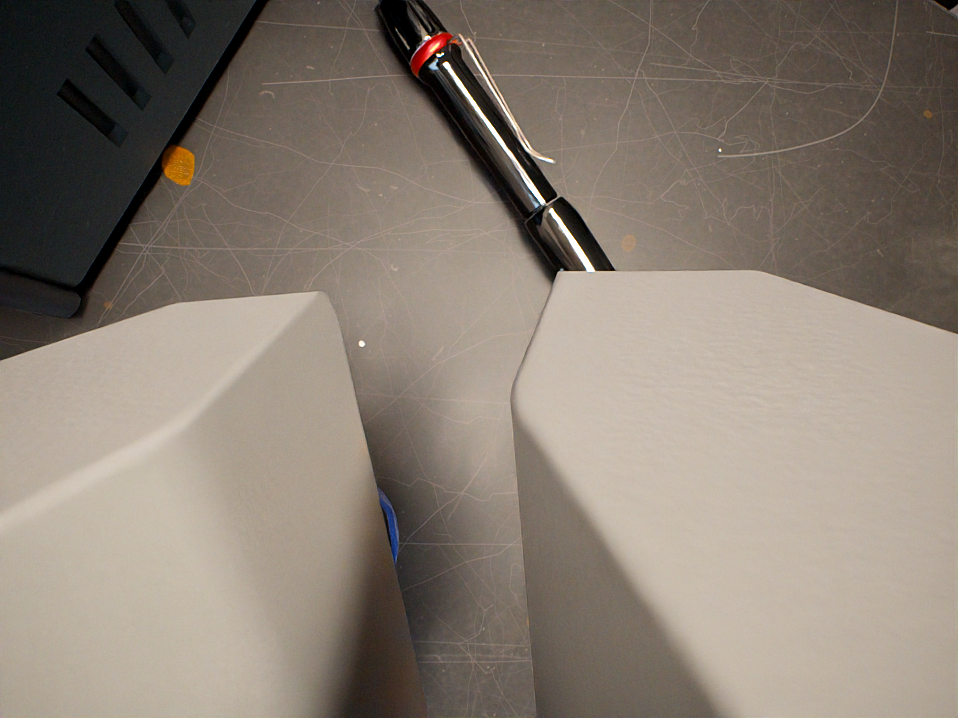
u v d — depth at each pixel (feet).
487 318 0.770
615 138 0.794
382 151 0.761
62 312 0.667
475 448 0.765
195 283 0.733
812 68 0.826
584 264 0.728
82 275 0.676
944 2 2.564
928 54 0.846
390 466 0.753
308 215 0.749
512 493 0.769
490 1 0.780
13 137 0.486
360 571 0.184
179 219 0.733
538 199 0.728
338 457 0.171
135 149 0.644
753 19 0.819
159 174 0.731
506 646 0.763
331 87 0.756
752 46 0.818
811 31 0.827
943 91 0.847
